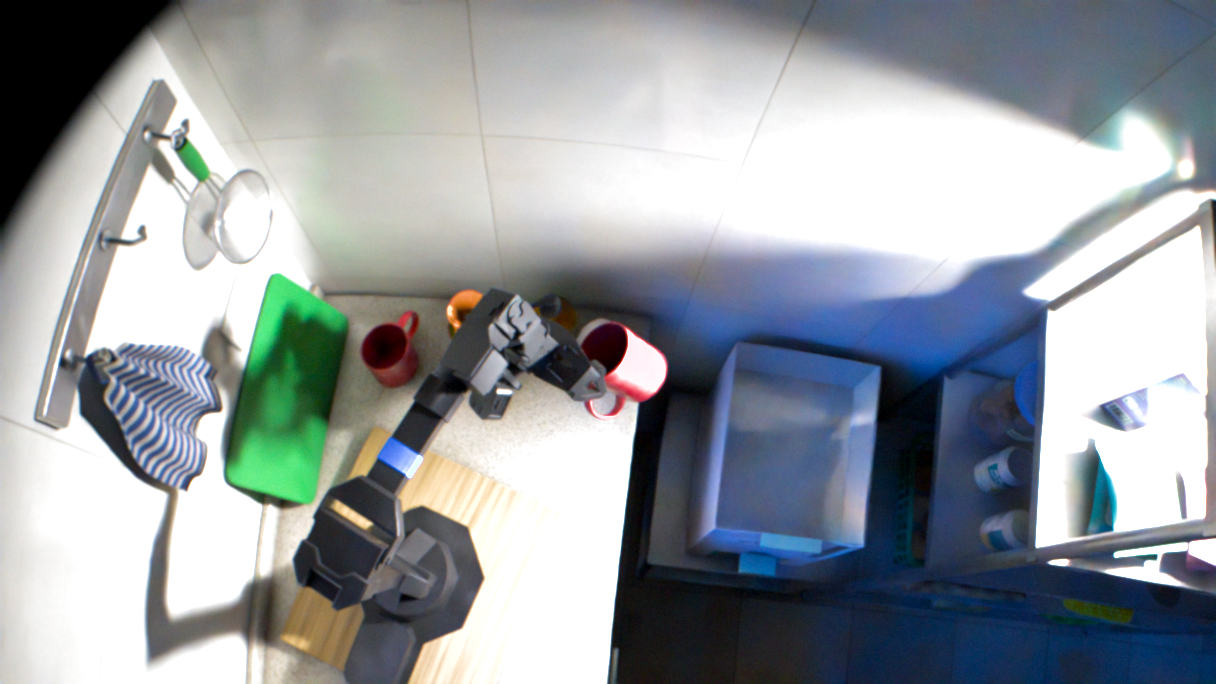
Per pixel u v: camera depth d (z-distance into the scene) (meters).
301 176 0.753
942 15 0.547
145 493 0.703
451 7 0.506
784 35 0.591
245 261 0.714
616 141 0.775
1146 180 0.764
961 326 1.274
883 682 2.341
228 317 0.807
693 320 1.333
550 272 1.131
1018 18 0.537
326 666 1.180
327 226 0.900
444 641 1.224
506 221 0.955
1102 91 0.622
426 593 1.095
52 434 0.487
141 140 0.459
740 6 0.549
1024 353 1.357
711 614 2.192
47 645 0.530
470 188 0.855
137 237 0.538
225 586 0.984
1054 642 2.494
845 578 2.148
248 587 1.076
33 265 0.379
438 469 1.205
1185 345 0.984
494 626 1.247
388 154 0.745
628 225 0.985
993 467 1.377
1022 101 0.662
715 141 0.780
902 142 0.765
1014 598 1.862
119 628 0.681
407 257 1.038
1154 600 1.584
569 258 1.084
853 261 1.075
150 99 0.444
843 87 0.671
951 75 0.636
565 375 0.914
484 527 1.234
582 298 1.238
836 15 0.559
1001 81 0.635
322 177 0.767
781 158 0.814
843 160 0.812
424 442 0.804
